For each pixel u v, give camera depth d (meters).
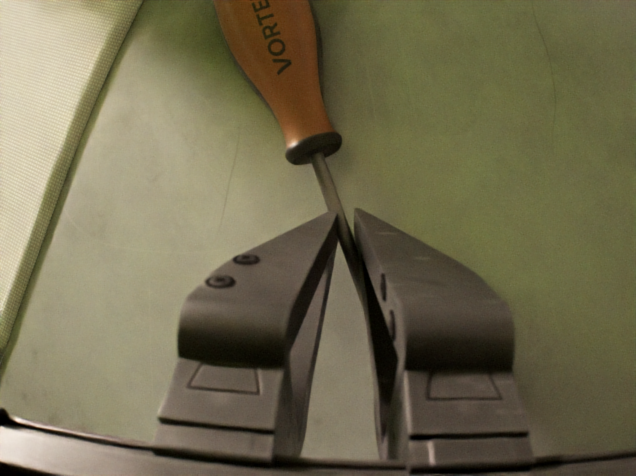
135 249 0.164
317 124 0.135
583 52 0.149
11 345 0.168
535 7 0.153
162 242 0.163
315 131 0.134
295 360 0.106
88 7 0.175
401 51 0.158
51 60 0.175
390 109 0.156
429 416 0.063
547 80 0.150
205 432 0.063
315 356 0.113
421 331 0.070
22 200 0.171
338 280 0.154
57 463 0.058
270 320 0.072
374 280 0.103
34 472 0.058
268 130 0.161
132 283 0.163
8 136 0.175
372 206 0.154
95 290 0.165
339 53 0.160
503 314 0.070
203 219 0.161
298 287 0.082
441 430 0.061
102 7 0.174
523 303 0.145
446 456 0.059
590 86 0.148
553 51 0.151
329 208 0.138
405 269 0.090
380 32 0.159
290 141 0.137
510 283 0.146
